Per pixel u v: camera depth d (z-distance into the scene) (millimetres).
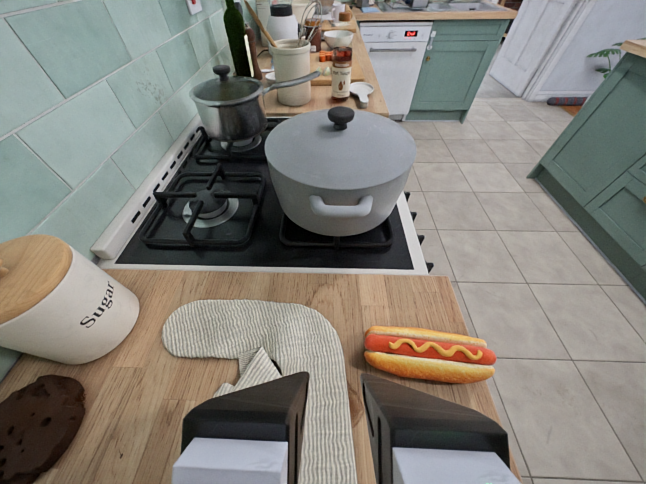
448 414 62
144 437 271
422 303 367
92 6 417
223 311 359
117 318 321
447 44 2083
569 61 2624
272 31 1111
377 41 2067
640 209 1278
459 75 2265
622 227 1354
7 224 309
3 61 303
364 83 910
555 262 1468
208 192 517
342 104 830
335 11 1547
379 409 68
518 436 954
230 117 568
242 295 379
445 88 2353
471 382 279
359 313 358
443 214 1742
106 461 258
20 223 322
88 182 414
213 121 577
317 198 327
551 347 1162
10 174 312
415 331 299
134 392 298
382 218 405
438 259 1494
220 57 919
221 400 69
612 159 1406
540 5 2735
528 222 1681
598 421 981
